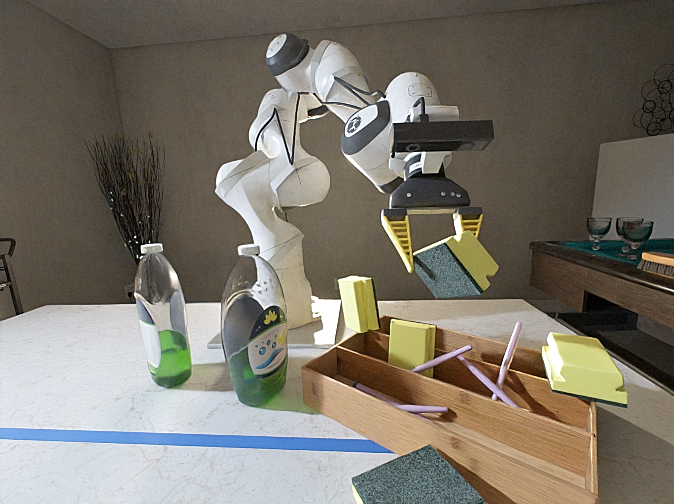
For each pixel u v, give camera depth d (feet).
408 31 7.702
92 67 7.870
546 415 1.347
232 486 1.111
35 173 6.441
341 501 1.040
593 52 7.437
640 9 7.187
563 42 7.452
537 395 1.356
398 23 7.688
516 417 1.164
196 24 7.448
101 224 8.032
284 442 1.300
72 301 7.190
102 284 8.021
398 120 1.604
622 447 1.206
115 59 8.470
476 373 1.402
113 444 1.329
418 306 2.782
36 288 6.409
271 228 2.232
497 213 8.360
